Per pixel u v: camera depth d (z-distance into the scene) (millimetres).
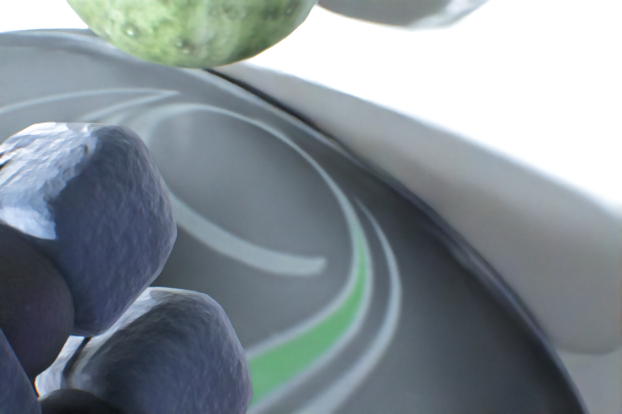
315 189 374
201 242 339
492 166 380
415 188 395
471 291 389
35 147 153
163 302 163
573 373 413
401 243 380
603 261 385
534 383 390
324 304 346
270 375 323
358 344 345
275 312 336
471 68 365
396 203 389
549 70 356
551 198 379
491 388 371
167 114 372
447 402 354
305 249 355
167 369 157
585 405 405
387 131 387
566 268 391
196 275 331
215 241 341
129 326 161
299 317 339
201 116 377
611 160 365
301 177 375
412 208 391
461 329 375
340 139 394
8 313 143
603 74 351
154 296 165
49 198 147
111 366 157
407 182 394
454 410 355
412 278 373
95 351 160
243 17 319
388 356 349
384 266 369
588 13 343
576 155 368
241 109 386
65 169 149
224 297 331
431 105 376
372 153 393
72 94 369
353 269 360
